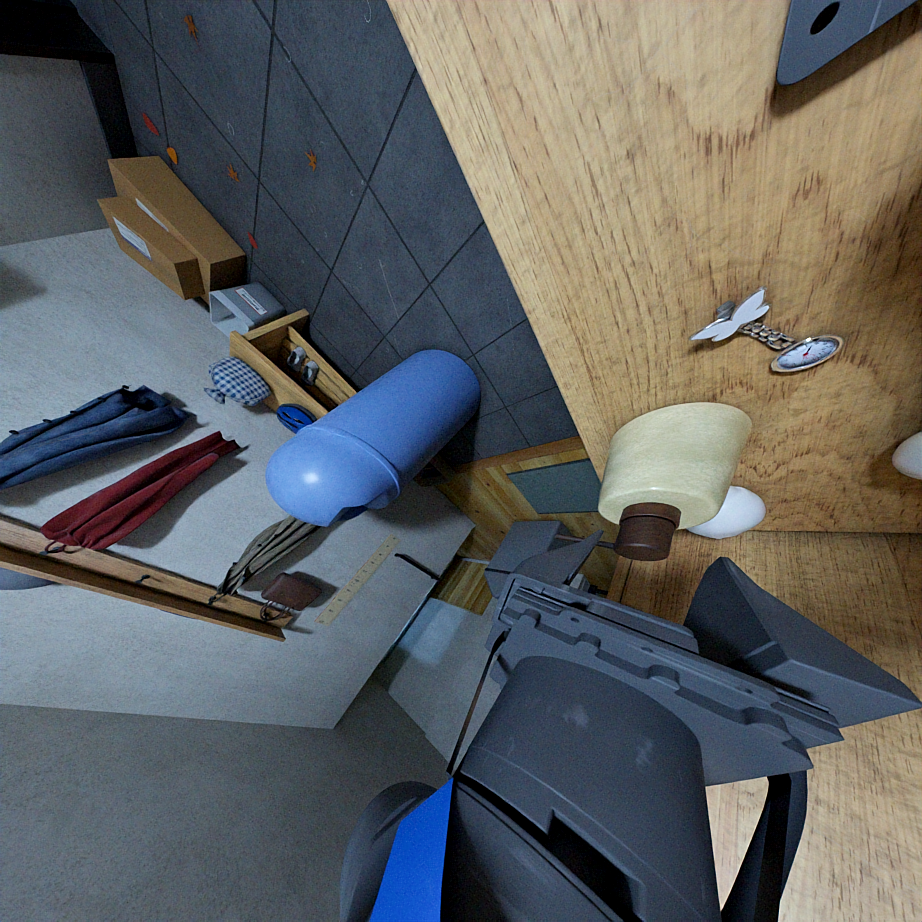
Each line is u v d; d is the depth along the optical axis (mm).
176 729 1092
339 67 550
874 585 258
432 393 916
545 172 162
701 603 117
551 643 94
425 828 62
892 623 236
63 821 671
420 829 63
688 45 117
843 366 180
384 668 2955
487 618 2672
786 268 156
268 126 674
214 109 689
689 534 393
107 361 994
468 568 3414
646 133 138
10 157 714
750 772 70
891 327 159
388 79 538
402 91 544
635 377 239
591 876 52
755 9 106
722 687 68
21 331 874
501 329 865
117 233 891
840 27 100
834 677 66
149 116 760
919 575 247
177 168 850
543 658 98
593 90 134
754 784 216
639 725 71
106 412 880
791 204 138
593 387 263
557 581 103
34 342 891
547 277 204
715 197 146
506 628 131
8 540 838
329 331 1171
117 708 1041
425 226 717
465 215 665
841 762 202
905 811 178
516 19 127
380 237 782
